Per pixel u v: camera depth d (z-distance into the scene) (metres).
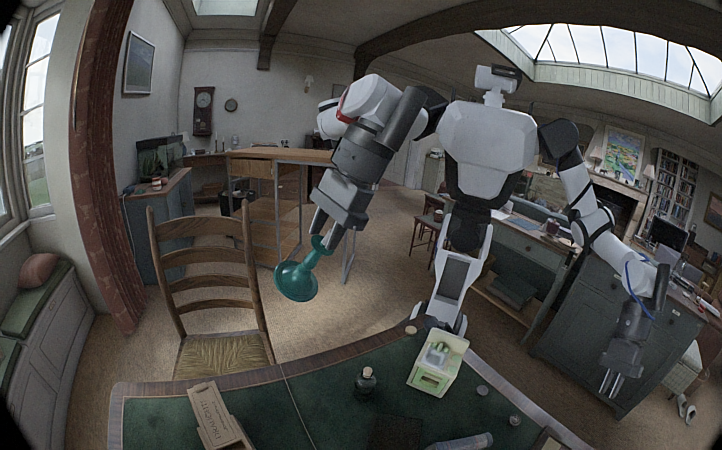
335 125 0.456
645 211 2.548
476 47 2.545
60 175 0.494
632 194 2.494
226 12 1.775
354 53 3.433
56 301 0.407
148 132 1.523
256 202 2.034
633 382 0.500
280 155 1.527
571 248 1.006
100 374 0.484
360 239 2.645
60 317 0.406
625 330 0.237
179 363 0.533
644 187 2.437
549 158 0.524
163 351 0.868
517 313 1.360
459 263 0.745
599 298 0.821
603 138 3.118
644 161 2.359
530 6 1.045
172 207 1.386
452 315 0.693
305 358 0.446
